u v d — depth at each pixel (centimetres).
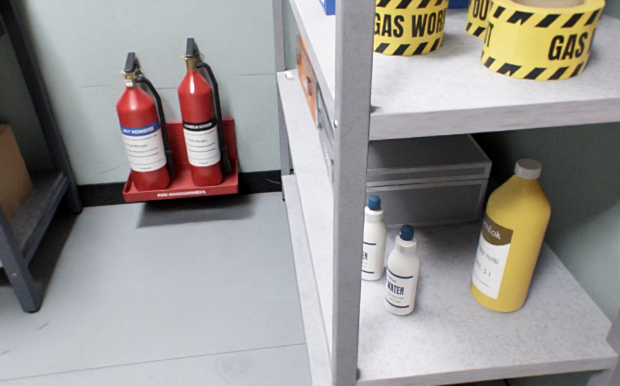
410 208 101.4
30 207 171.7
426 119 52.6
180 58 179.4
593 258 88.4
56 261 179.0
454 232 102.3
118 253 181.8
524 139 107.2
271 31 178.1
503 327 82.1
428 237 101.1
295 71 178.0
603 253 85.7
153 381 138.0
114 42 174.1
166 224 195.3
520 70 57.9
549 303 86.3
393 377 74.8
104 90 182.4
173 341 148.8
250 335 150.0
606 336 80.6
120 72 168.6
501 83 57.5
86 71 178.2
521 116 53.7
